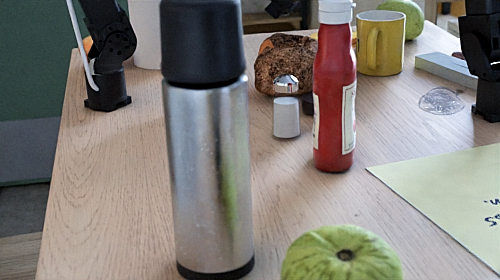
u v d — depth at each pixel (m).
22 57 2.553
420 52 1.428
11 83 2.579
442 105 1.157
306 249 0.629
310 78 1.186
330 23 0.896
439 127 1.076
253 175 0.952
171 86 0.662
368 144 1.030
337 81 0.900
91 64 1.172
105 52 1.151
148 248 0.796
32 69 2.573
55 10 2.514
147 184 0.940
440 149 1.004
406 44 1.483
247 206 0.713
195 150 0.671
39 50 2.553
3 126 2.628
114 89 1.185
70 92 1.288
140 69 1.397
